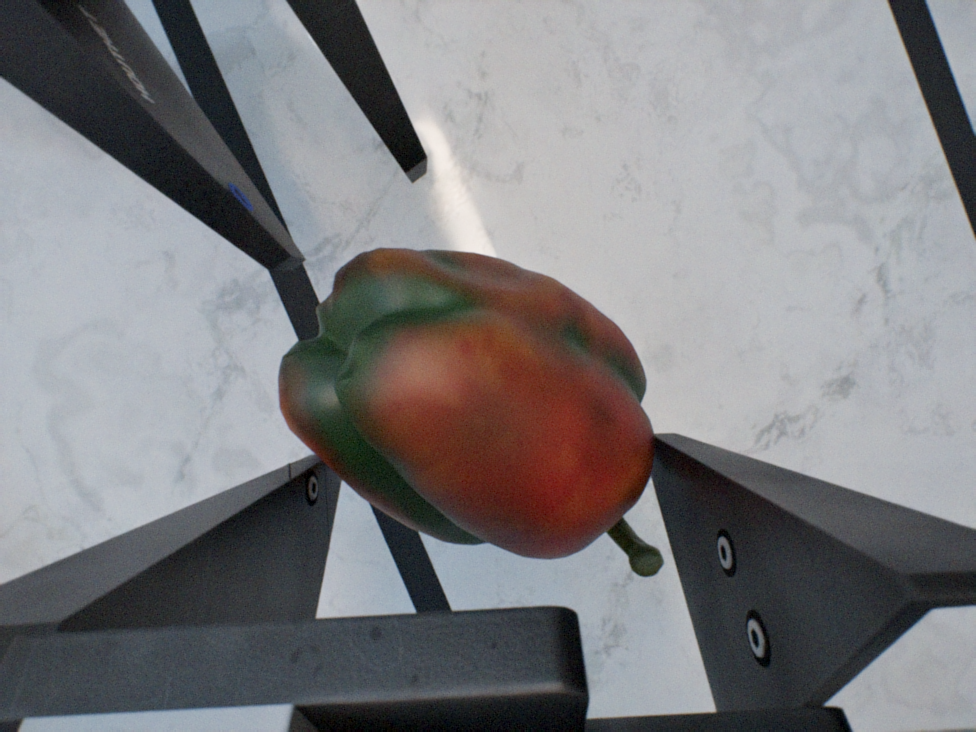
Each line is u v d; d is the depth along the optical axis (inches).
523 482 4.73
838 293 10.53
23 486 10.70
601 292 10.52
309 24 4.15
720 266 10.50
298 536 4.86
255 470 10.70
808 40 10.28
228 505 4.03
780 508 3.17
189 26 10.23
